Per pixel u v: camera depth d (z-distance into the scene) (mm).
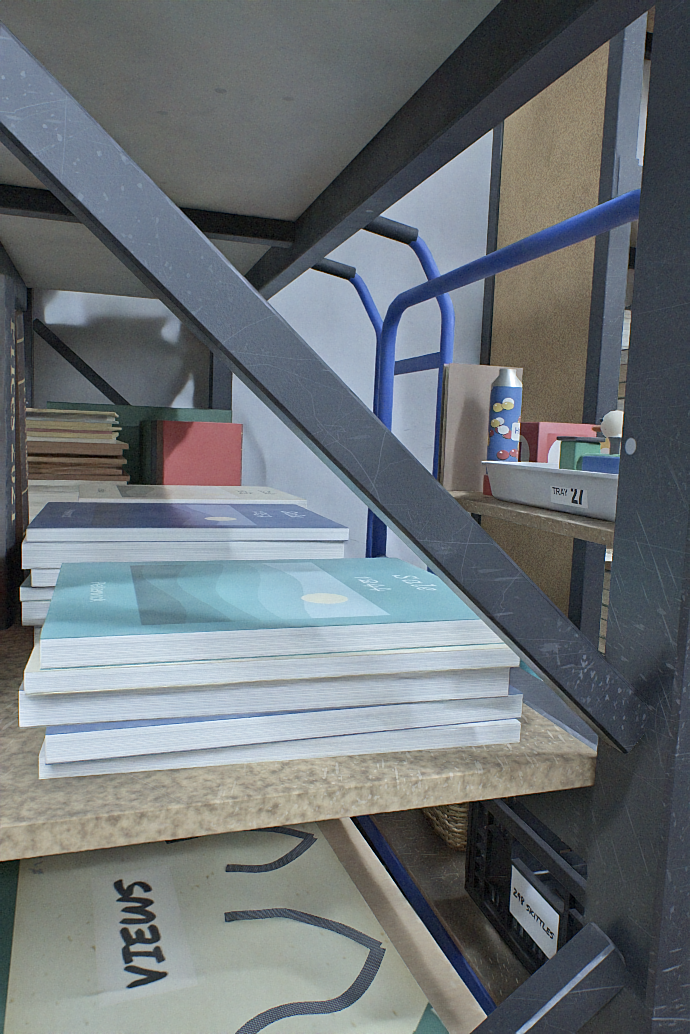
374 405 1711
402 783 396
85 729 376
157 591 477
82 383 1988
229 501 908
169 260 289
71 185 276
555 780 426
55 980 509
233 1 567
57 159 274
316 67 665
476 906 1019
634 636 397
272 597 473
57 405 1560
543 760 427
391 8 568
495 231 2214
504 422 1059
